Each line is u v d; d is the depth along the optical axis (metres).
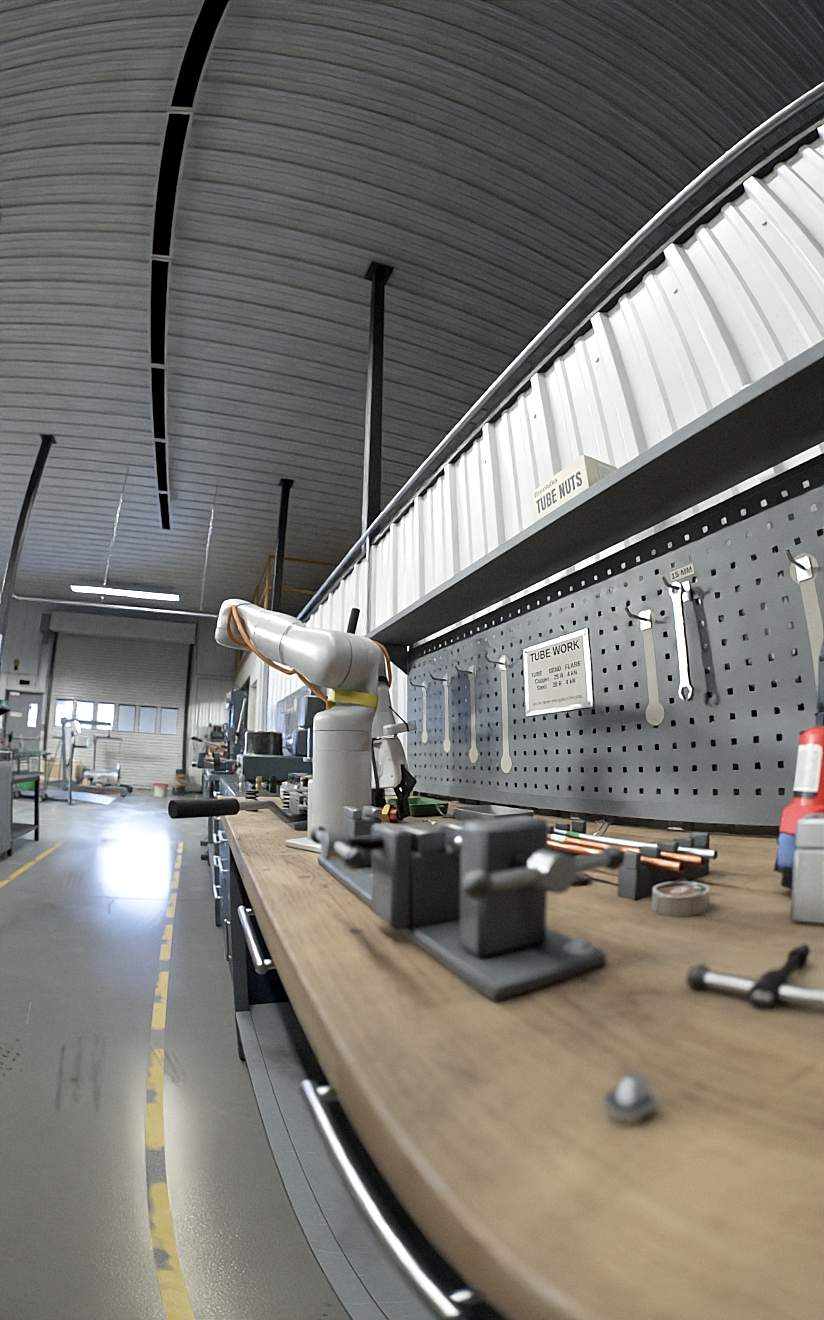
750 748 0.596
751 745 0.595
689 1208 0.060
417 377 4.306
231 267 2.953
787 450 0.534
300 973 0.274
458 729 1.398
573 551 0.937
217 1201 0.572
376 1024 0.213
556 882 0.252
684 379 0.779
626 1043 0.173
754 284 0.598
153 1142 0.731
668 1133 0.103
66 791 7.813
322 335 3.747
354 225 2.676
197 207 2.384
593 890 0.442
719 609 0.668
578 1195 0.083
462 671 1.342
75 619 10.327
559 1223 0.071
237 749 4.442
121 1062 1.058
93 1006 1.357
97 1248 0.286
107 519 6.880
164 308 3.031
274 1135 0.696
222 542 7.938
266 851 0.662
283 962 0.323
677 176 1.954
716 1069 0.133
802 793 0.330
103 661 10.786
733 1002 0.184
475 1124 0.130
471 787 1.302
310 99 1.673
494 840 0.290
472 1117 0.135
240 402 4.554
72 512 6.512
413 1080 0.162
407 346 3.884
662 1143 0.098
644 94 1.390
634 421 0.899
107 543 7.750
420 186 2.367
